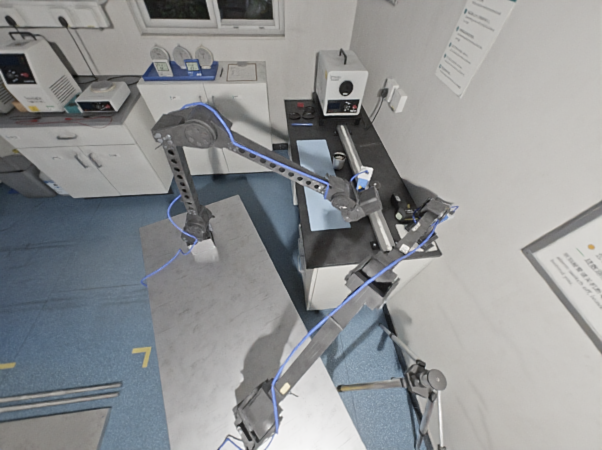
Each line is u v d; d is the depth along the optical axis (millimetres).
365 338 1493
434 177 993
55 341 1419
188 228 770
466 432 913
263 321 753
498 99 688
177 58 1711
